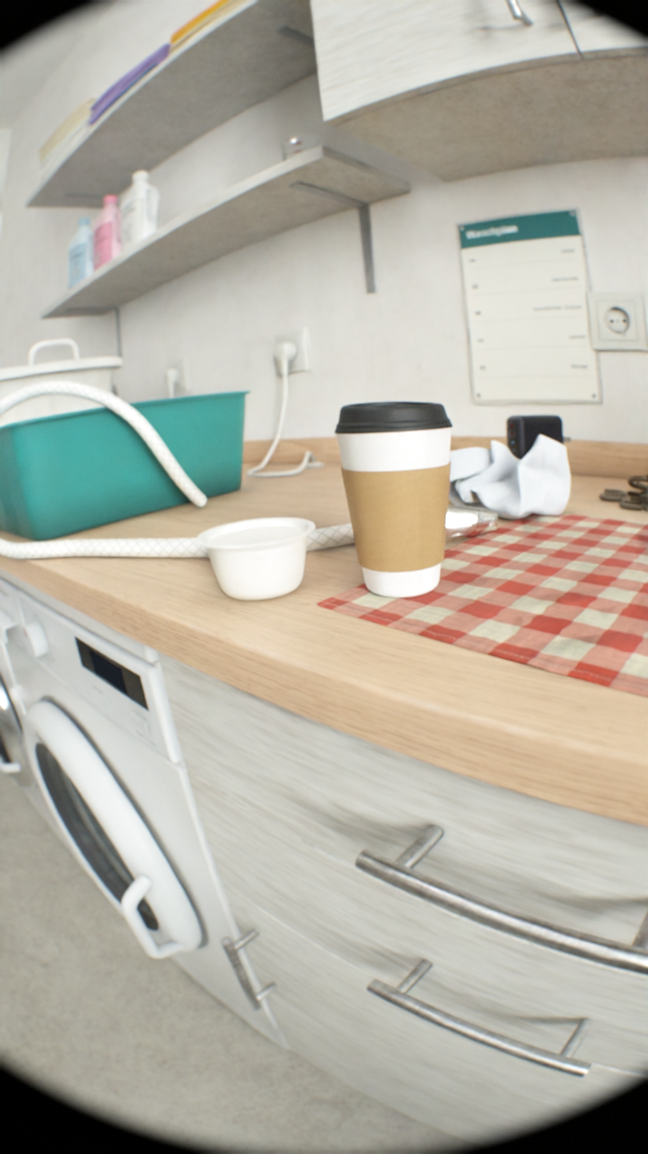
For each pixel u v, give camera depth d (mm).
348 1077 514
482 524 424
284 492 735
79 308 1312
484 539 427
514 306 727
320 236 914
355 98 471
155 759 493
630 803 157
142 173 1032
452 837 257
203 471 723
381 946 332
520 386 761
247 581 328
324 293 948
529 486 470
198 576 396
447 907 210
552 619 268
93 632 514
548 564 354
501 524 474
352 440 291
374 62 435
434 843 253
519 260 696
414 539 300
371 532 304
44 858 1149
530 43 322
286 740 327
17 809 1335
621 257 599
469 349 797
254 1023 691
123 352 1443
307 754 317
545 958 234
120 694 492
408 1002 265
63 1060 563
